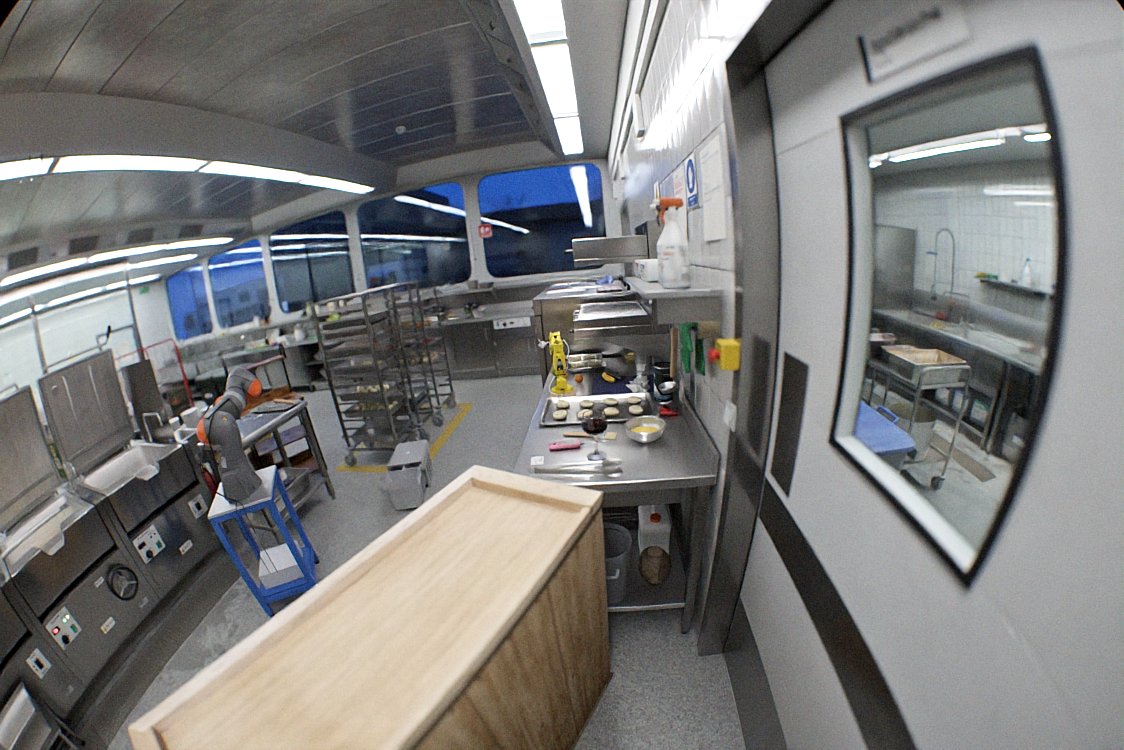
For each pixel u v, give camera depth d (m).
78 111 0.609
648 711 1.195
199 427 1.403
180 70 1.055
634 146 2.538
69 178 1.102
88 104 0.652
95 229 2.227
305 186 4.524
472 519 1.004
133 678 0.884
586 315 2.043
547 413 1.844
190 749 0.278
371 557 0.823
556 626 0.844
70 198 1.336
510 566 0.828
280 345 3.045
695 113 1.026
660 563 1.487
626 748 1.054
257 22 1.053
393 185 5.136
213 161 2.087
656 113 1.598
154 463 1.579
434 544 0.910
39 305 2.448
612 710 1.220
